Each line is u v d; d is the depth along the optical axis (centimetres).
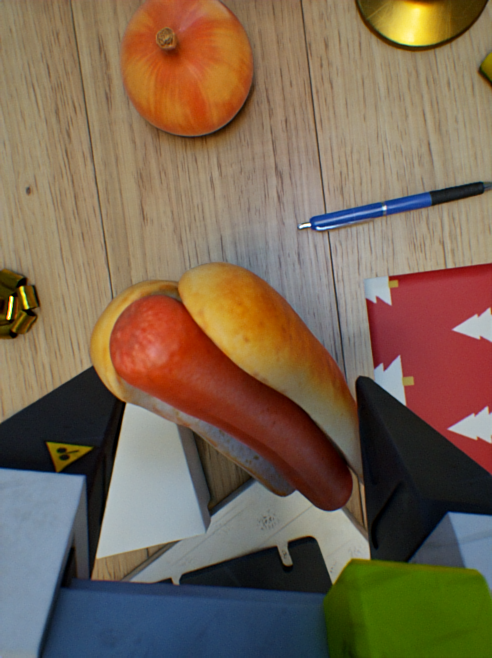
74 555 9.1
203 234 37.3
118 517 34.1
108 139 37.6
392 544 12.2
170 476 33.6
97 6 37.1
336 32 35.6
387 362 36.5
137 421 33.6
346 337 36.7
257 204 36.8
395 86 35.4
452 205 35.5
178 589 9.4
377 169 35.9
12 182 38.5
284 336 11.1
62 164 38.0
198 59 30.3
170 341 9.9
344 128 35.9
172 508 33.7
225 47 30.7
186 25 30.0
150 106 32.1
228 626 8.1
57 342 38.8
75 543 9.1
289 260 36.8
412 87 35.3
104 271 38.1
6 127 38.3
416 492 11.5
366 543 36.0
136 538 34.0
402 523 11.8
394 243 36.0
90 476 10.2
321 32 35.7
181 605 8.2
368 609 7.3
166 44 28.1
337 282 36.5
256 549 36.7
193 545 37.2
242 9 36.2
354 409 16.0
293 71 36.1
